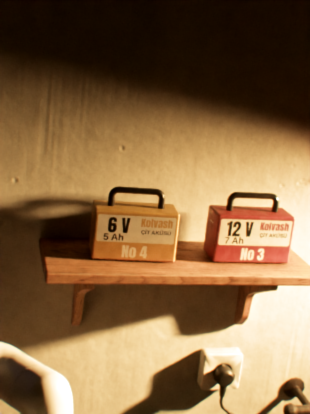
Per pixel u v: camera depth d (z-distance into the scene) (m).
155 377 1.490
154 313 1.445
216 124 1.356
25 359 1.116
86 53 1.264
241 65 1.332
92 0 1.240
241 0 1.297
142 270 1.231
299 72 1.362
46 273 1.178
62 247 1.300
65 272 1.186
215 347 1.501
